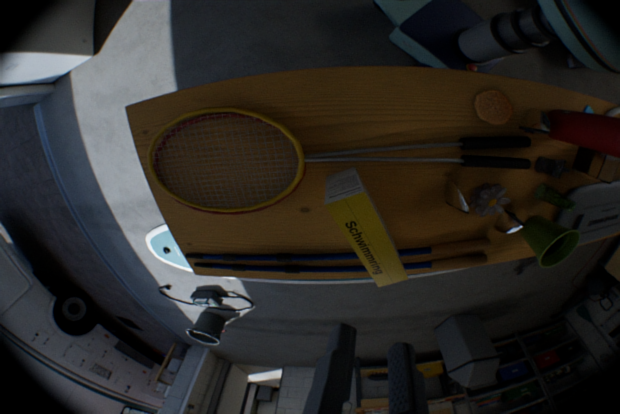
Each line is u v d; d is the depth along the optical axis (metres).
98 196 1.325
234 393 2.517
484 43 0.486
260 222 0.436
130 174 1.222
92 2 0.561
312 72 0.299
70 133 1.074
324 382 0.076
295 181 0.365
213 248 0.479
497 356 1.282
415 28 0.611
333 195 0.290
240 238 0.459
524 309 1.874
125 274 1.779
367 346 2.183
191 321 2.114
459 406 1.630
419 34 0.622
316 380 0.084
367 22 0.783
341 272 0.495
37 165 1.209
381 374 2.164
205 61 0.897
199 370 2.152
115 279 1.862
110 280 1.893
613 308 1.273
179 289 1.784
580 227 0.376
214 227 0.449
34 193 1.370
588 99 0.256
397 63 0.880
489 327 2.042
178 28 0.791
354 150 0.346
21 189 1.362
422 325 1.920
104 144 1.120
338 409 0.061
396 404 0.075
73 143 1.113
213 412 1.871
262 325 1.992
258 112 0.316
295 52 0.878
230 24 0.798
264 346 2.300
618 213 0.347
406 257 0.467
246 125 0.344
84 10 0.548
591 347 1.331
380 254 0.311
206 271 0.523
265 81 0.308
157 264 1.630
